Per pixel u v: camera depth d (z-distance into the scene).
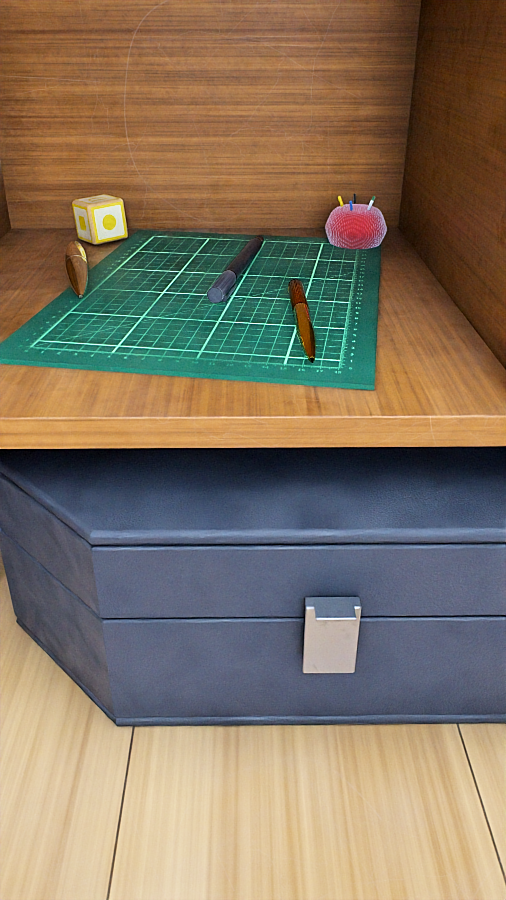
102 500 0.377
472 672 0.404
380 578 0.369
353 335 0.443
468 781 0.396
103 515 0.365
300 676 0.404
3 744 0.416
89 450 0.421
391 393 0.381
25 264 0.583
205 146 0.649
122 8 0.595
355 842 0.367
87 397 0.376
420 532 0.356
